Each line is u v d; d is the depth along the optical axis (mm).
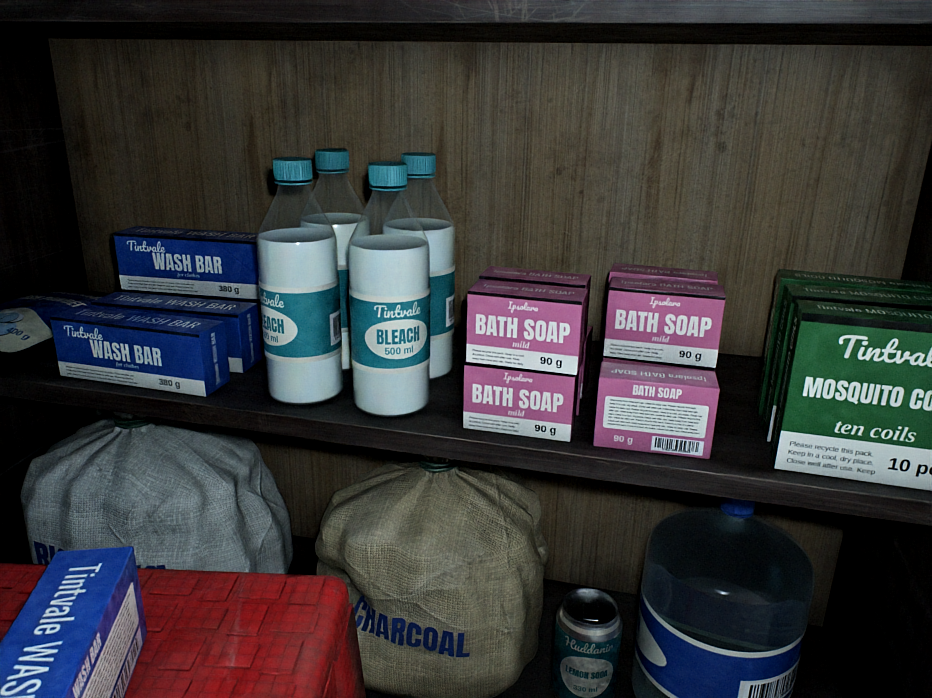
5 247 843
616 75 732
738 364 764
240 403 652
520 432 602
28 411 898
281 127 836
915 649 604
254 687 388
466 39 706
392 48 777
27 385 692
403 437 608
